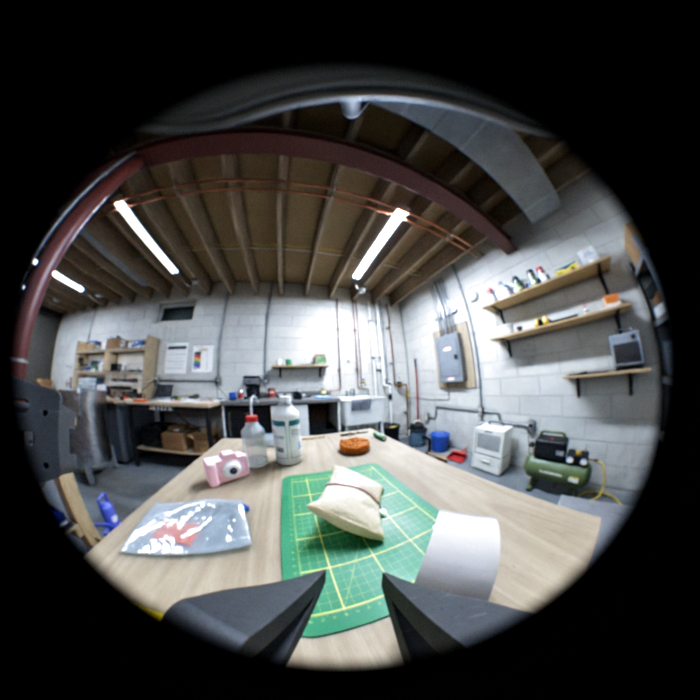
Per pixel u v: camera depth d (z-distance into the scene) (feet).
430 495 0.684
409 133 1.364
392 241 4.925
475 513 0.461
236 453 0.969
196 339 6.481
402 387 9.360
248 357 7.185
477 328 5.290
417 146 1.449
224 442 1.539
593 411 1.617
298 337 8.006
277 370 7.512
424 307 8.057
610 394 1.249
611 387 1.238
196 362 6.371
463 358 5.887
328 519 0.478
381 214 4.172
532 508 0.336
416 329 8.803
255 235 4.695
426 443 7.207
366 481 0.728
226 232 4.212
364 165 1.777
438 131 0.863
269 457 1.288
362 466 1.129
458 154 1.552
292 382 7.644
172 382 5.866
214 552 0.295
